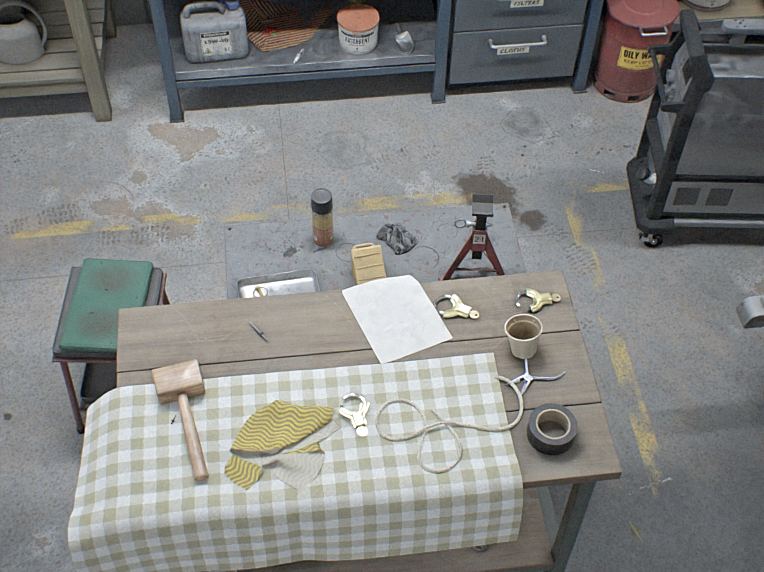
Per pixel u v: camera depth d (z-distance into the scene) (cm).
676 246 401.4
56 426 349.3
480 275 324.5
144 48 469.5
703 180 377.2
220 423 258.1
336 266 326.0
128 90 452.2
